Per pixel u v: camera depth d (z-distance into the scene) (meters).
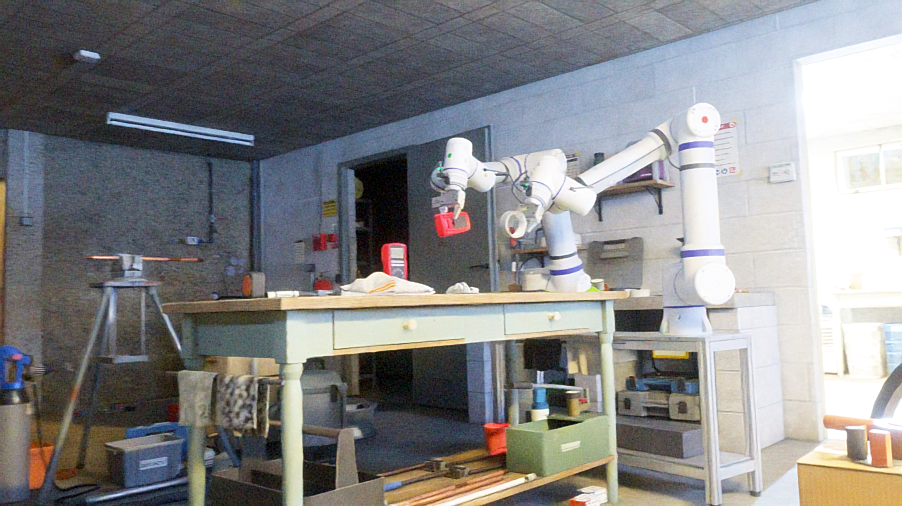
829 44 3.812
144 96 5.153
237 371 3.945
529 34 4.200
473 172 2.870
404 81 5.003
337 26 3.988
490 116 5.381
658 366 4.406
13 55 4.267
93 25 3.865
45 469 3.145
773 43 4.007
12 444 3.101
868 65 4.983
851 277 6.523
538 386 2.670
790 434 3.876
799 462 1.196
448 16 3.899
